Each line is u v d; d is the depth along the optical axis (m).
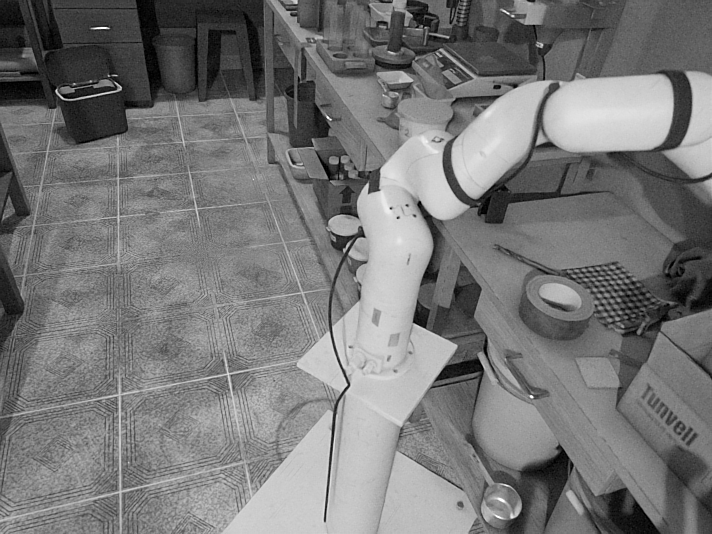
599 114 0.638
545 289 1.044
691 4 1.162
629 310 1.060
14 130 2.938
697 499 0.773
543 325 0.983
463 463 1.452
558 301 1.059
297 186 2.403
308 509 1.473
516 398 1.283
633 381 0.840
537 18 1.200
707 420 0.732
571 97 0.645
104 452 1.564
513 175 0.761
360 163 1.497
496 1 1.810
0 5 3.223
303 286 2.176
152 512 1.445
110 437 1.601
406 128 1.229
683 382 0.749
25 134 2.915
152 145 2.939
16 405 1.656
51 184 2.577
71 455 1.548
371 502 1.252
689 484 0.780
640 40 1.297
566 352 0.971
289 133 2.644
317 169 2.151
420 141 0.836
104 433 1.609
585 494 1.051
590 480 0.928
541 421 1.288
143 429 1.630
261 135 3.133
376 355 0.960
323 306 2.098
